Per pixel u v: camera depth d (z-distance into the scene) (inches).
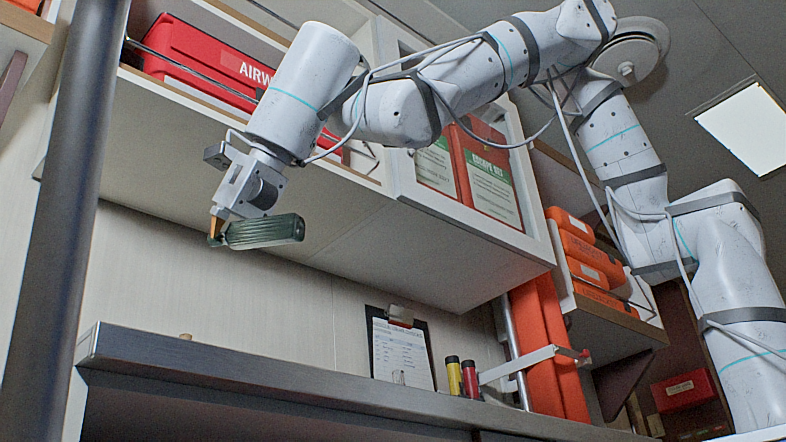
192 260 54.84
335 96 36.51
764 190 127.61
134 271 50.67
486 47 38.23
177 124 44.97
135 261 51.12
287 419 33.21
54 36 55.60
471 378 69.82
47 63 53.88
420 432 38.46
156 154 47.42
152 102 42.99
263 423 33.41
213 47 50.05
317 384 32.40
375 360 63.41
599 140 43.95
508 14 84.76
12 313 43.13
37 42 46.63
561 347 67.42
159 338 27.69
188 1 49.76
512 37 39.14
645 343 85.01
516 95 97.92
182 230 55.53
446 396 38.63
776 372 35.50
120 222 51.79
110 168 48.26
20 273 44.67
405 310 68.73
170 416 31.03
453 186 65.01
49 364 10.00
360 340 64.13
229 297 55.71
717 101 102.60
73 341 10.52
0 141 48.00
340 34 36.63
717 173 120.96
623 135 43.40
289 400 32.92
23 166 48.34
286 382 31.16
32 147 49.53
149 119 44.30
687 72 97.21
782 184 126.37
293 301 60.46
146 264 51.67
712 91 101.36
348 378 33.98
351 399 33.48
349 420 35.19
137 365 26.80
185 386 29.56
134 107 43.22
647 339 83.82
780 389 35.02
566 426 45.93
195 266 54.77
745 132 110.02
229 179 36.30
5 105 46.23
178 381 29.22
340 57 36.74
